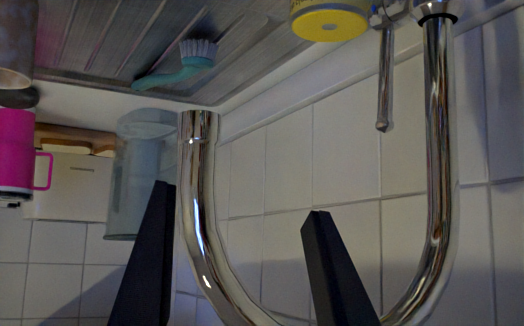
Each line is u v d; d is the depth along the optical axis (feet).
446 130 1.293
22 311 4.974
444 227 1.248
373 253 2.034
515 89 1.539
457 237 1.253
